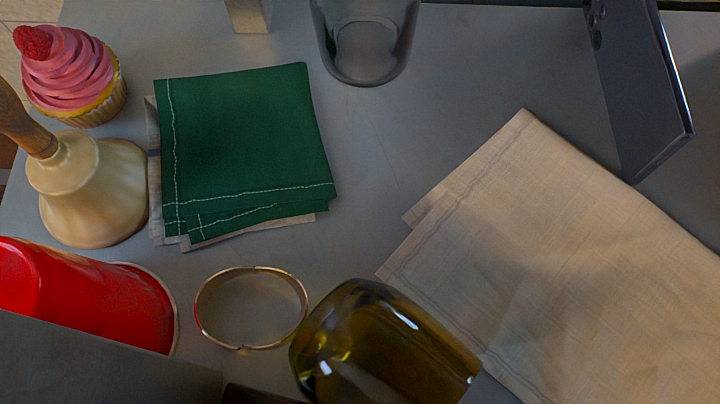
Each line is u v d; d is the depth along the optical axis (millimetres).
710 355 335
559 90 407
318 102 406
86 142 334
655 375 331
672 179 380
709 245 363
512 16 433
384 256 363
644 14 340
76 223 353
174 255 365
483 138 394
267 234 369
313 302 352
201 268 361
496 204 371
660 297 348
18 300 235
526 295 350
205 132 388
